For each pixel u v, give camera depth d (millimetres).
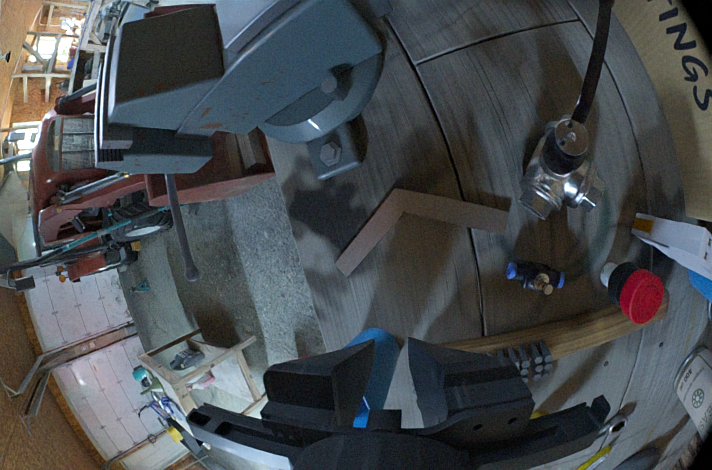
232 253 1612
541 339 127
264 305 1526
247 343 1588
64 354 2875
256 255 1473
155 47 123
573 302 123
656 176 55
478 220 163
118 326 4108
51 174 912
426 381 86
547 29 86
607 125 81
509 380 54
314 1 93
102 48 2148
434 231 190
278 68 150
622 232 88
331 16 107
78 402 2826
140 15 2096
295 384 80
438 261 192
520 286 152
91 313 3704
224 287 1757
